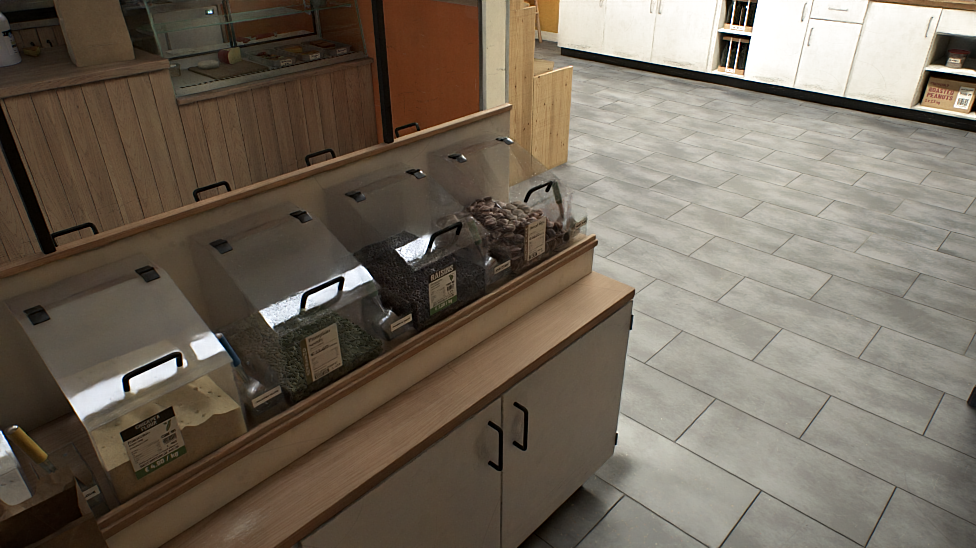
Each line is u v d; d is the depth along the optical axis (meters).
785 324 2.810
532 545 1.880
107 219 3.191
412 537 1.366
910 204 3.843
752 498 2.018
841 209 3.790
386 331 1.346
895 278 3.129
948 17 4.728
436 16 3.478
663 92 5.924
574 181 4.170
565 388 1.645
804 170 4.305
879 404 2.377
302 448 1.232
